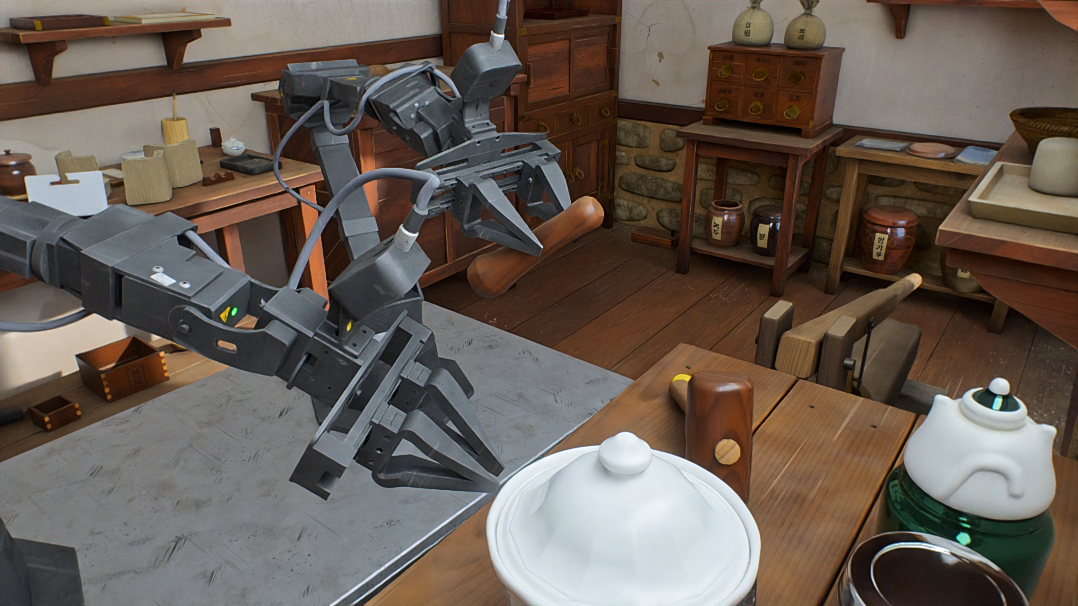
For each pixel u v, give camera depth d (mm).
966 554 501
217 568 743
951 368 2653
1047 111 1306
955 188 3054
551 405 1010
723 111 3191
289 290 479
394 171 444
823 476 821
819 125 3069
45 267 471
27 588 694
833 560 708
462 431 509
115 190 2015
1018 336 2873
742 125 3250
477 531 743
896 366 1649
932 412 580
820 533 740
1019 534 540
